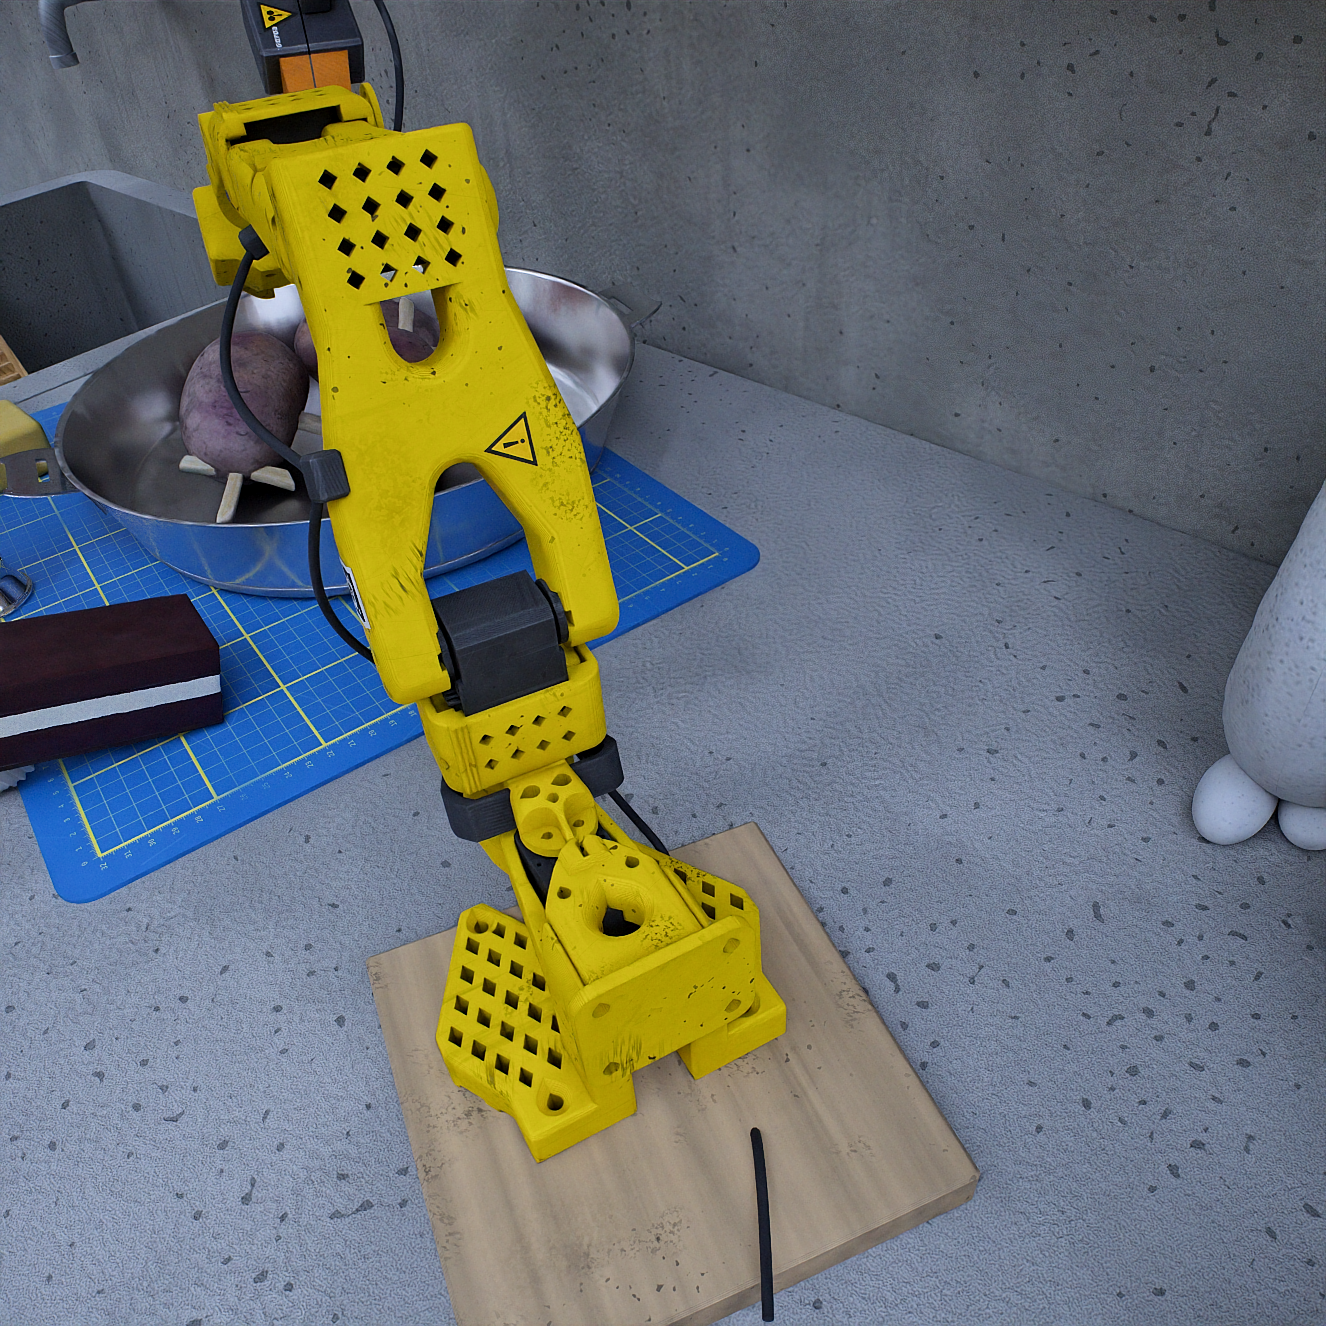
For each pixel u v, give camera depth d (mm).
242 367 612
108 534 621
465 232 265
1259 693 353
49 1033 374
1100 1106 333
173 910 413
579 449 294
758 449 652
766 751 460
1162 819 418
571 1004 262
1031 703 472
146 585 578
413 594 287
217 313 708
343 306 259
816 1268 296
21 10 1220
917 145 558
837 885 405
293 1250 314
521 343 279
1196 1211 306
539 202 782
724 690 490
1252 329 490
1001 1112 334
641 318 662
